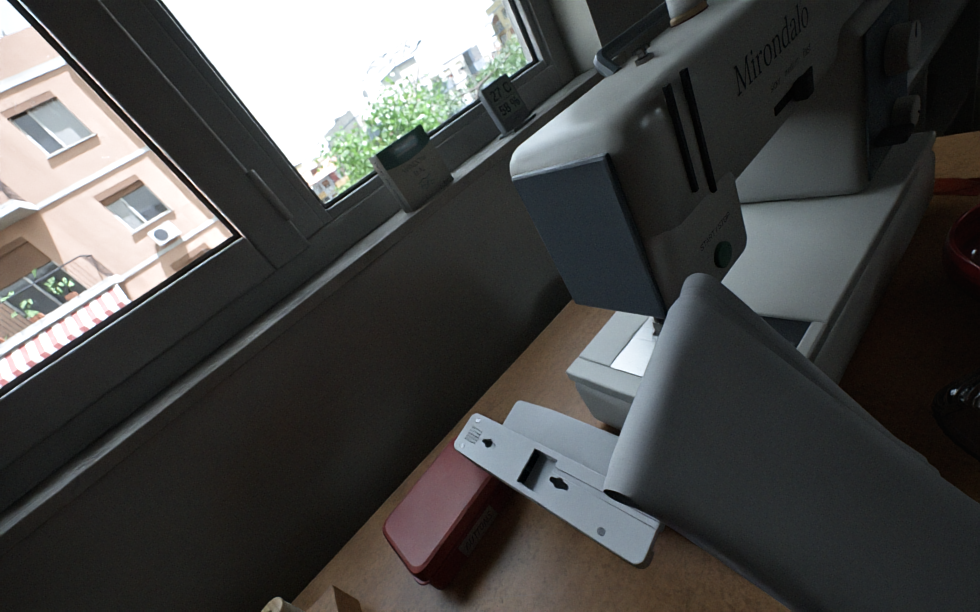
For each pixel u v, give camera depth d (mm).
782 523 150
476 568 364
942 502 170
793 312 300
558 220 251
